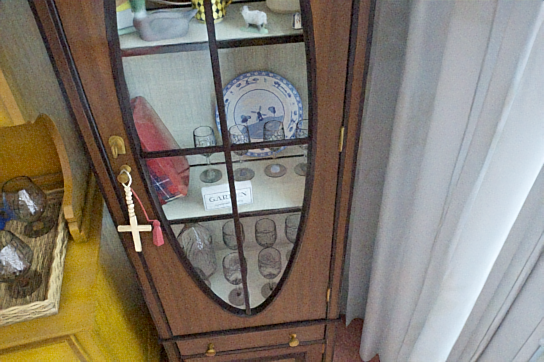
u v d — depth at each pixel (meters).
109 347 0.921
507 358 1.059
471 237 0.667
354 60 0.639
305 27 0.602
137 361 1.159
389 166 0.901
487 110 0.574
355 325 1.583
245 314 1.060
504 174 0.571
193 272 0.935
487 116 0.581
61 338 0.773
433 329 0.855
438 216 0.812
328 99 0.680
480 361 1.184
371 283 1.183
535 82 0.482
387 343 1.171
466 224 0.670
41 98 0.797
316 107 0.684
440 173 0.747
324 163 0.766
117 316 1.045
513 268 0.959
